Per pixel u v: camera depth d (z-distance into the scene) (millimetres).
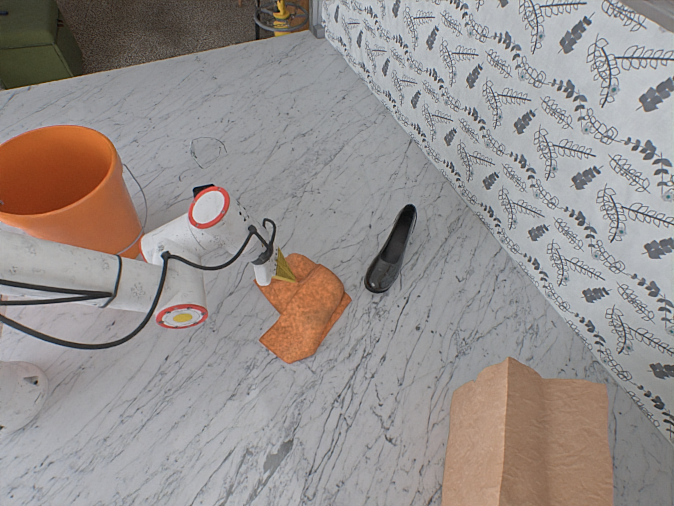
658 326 732
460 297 962
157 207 1072
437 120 1110
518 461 541
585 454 552
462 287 977
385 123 1301
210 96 1339
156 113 1280
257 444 767
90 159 895
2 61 2387
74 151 877
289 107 1325
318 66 1461
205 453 754
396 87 1238
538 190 872
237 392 818
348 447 771
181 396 809
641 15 592
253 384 829
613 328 821
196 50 3003
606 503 521
